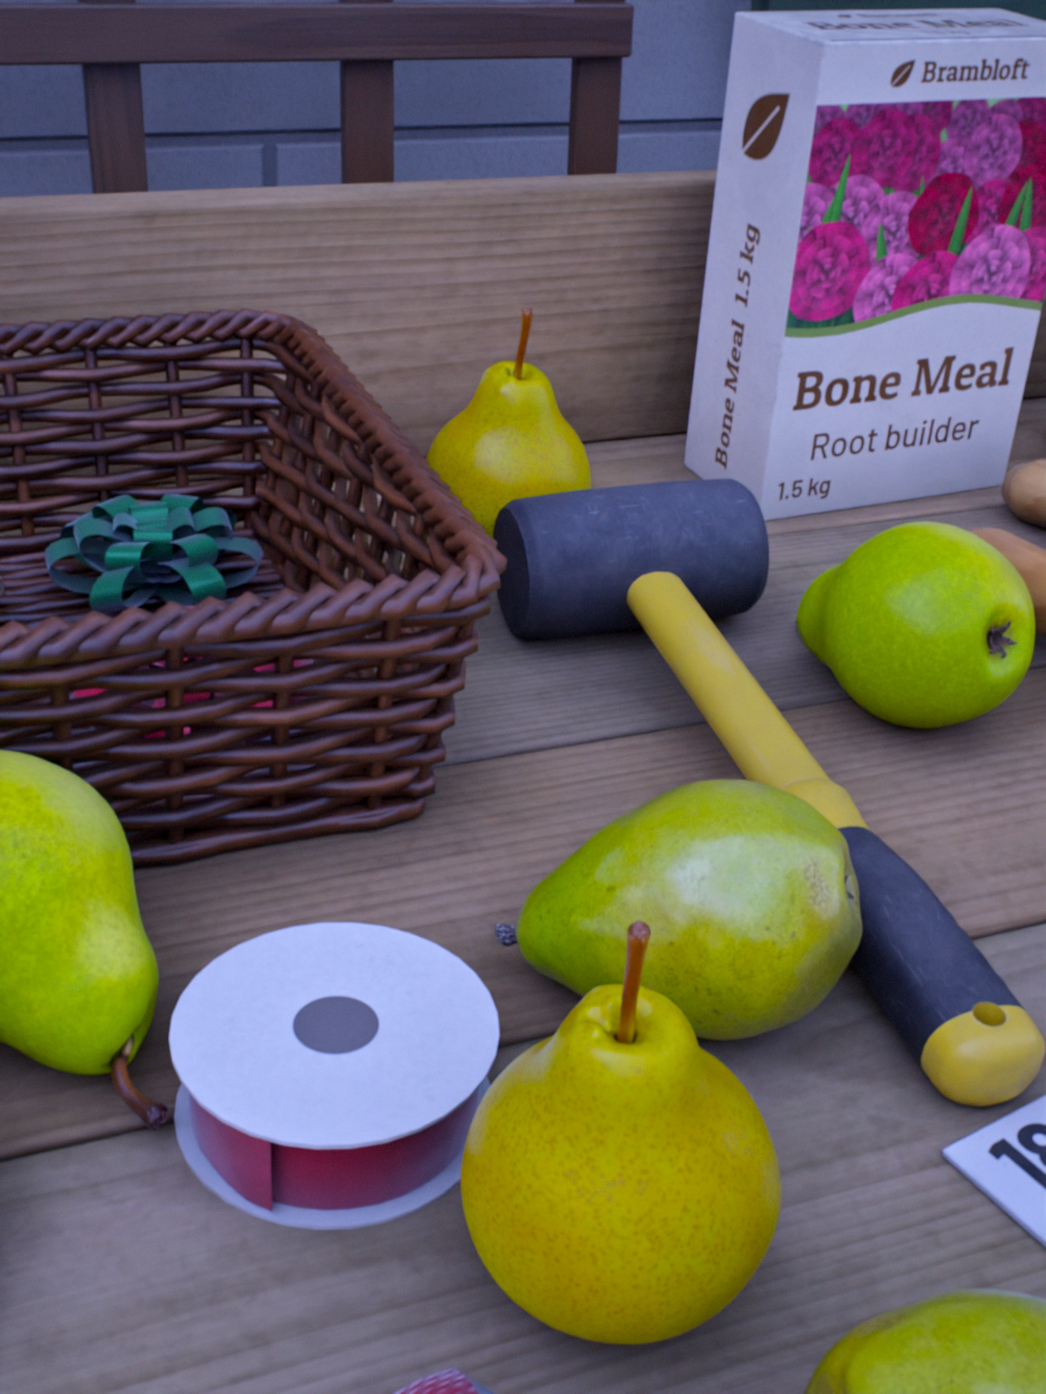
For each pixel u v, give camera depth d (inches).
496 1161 14.61
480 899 20.93
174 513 26.34
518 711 24.84
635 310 32.78
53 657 18.20
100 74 36.21
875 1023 19.37
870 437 31.21
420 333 31.34
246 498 28.60
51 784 17.58
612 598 25.83
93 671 18.66
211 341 27.77
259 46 36.72
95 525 25.86
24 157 39.33
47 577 26.98
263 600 19.20
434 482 22.20
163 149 40.40
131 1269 15.79
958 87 28.31
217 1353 15.06
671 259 32.52
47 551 26.01
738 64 29.17
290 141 41.42
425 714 21.07
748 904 17.28
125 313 29.13
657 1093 13.97
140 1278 15.71
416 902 20.80
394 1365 15.06
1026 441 35.40
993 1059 17.78
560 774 23.45
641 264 32.34
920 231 29.42
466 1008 17.51
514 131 43.40
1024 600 23.78
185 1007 17.28
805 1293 16.01
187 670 19.14
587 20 39.17
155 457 27.83
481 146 43.28
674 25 43.60
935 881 21.80
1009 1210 16.95
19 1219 16.22
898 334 30.31
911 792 23.58
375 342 31.10
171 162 40.62
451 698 21.35
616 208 31.57
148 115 39.89
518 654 26.31
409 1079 16.57
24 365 26.63
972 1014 18.10
